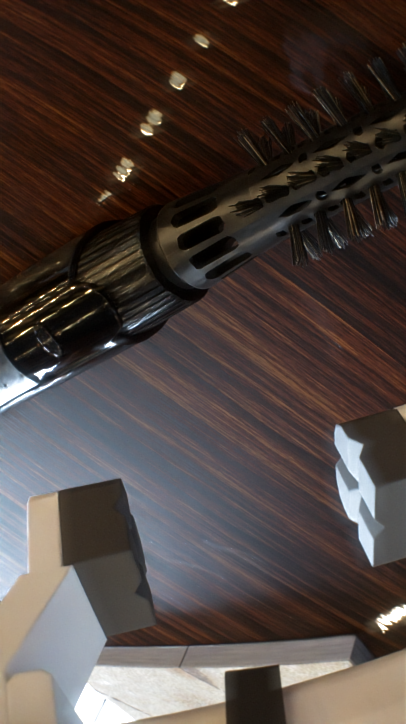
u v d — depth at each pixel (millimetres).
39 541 93
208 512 273
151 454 263
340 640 296
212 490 264
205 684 346
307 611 296
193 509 275
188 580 311
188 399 238
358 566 264
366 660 295
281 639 319
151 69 169
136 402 248
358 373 207
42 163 198
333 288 192
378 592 271
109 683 392
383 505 95
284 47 154
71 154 193
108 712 479
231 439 243
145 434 257
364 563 262
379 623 285
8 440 290
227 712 58
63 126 188
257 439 239
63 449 280
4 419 282
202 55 162
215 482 260
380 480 93
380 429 102
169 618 341
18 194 208
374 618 284
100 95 178
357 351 203
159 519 287
